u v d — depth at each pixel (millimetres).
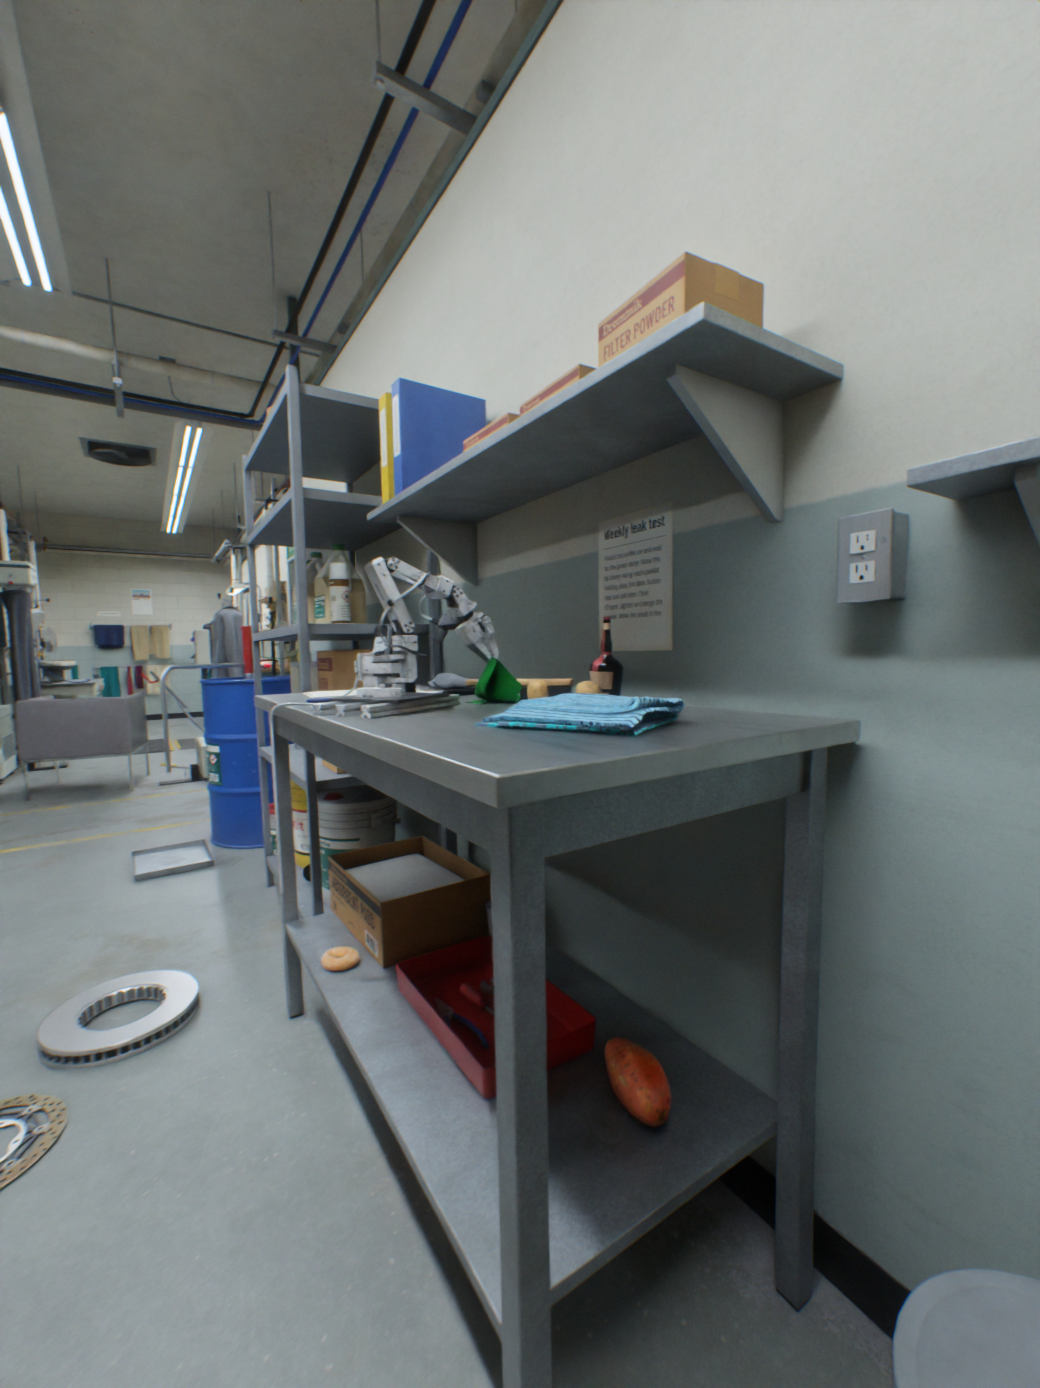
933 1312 568
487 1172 824
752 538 977
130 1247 1017
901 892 813
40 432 5705
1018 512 680
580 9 1244
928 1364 530
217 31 2109
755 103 925
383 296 2256
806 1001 853
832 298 842
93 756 4395
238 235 3090
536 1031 586
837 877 890
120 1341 882
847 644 856
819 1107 938
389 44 2154
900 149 761
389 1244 1008
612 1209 766
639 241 1143
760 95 917
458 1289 936
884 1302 869
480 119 1578
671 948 1192
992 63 681
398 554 2284
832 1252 932
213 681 3045
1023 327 668
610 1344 860
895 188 768
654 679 1187
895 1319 858
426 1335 876
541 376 1438
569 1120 913
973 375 709
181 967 1922
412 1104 951
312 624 1789
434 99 1668
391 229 3063
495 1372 831
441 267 1841
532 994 580
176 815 3787
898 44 758
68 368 4466
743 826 1028
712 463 1034
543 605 1493
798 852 845
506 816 556
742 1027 1055
